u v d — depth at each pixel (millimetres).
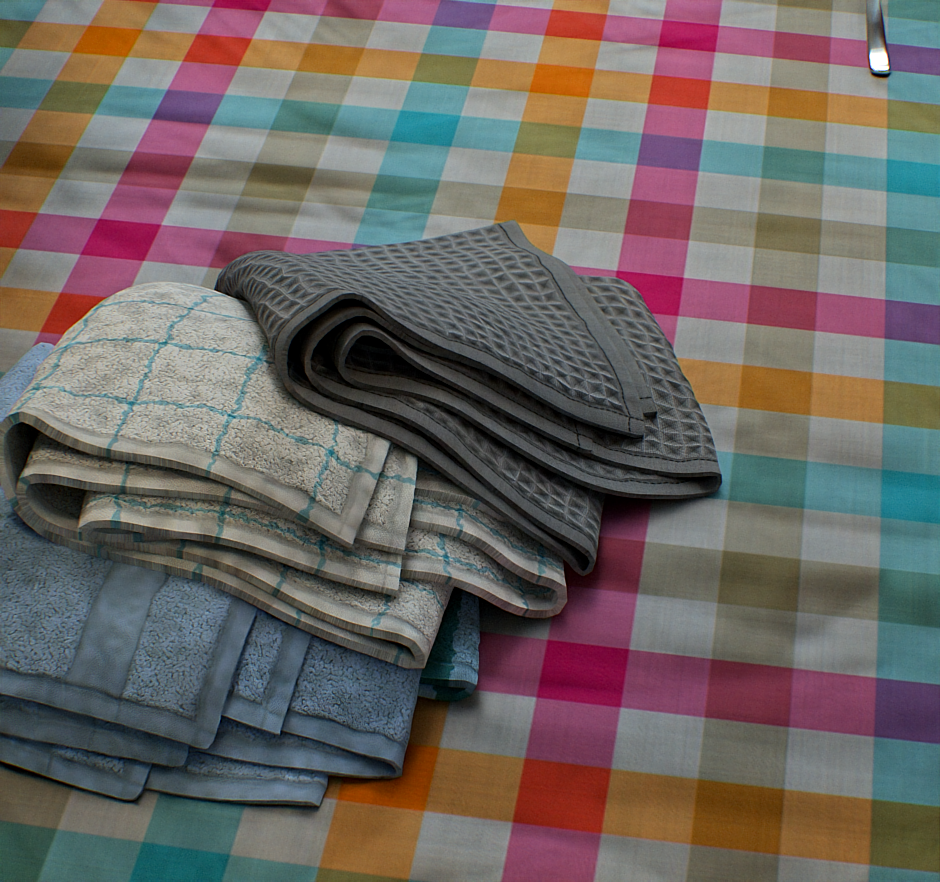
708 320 1016
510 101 1165
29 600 803
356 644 807
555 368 924
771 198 1097
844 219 1084
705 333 1009
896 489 926
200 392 842
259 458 820
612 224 1076
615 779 798
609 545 896
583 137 1138
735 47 1216
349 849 770
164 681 788
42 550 818
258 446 823
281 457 823
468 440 868
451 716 821
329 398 850
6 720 791
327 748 796
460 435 866
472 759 805
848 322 1018
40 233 1063
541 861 768
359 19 1232
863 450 946
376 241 1061
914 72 1200
